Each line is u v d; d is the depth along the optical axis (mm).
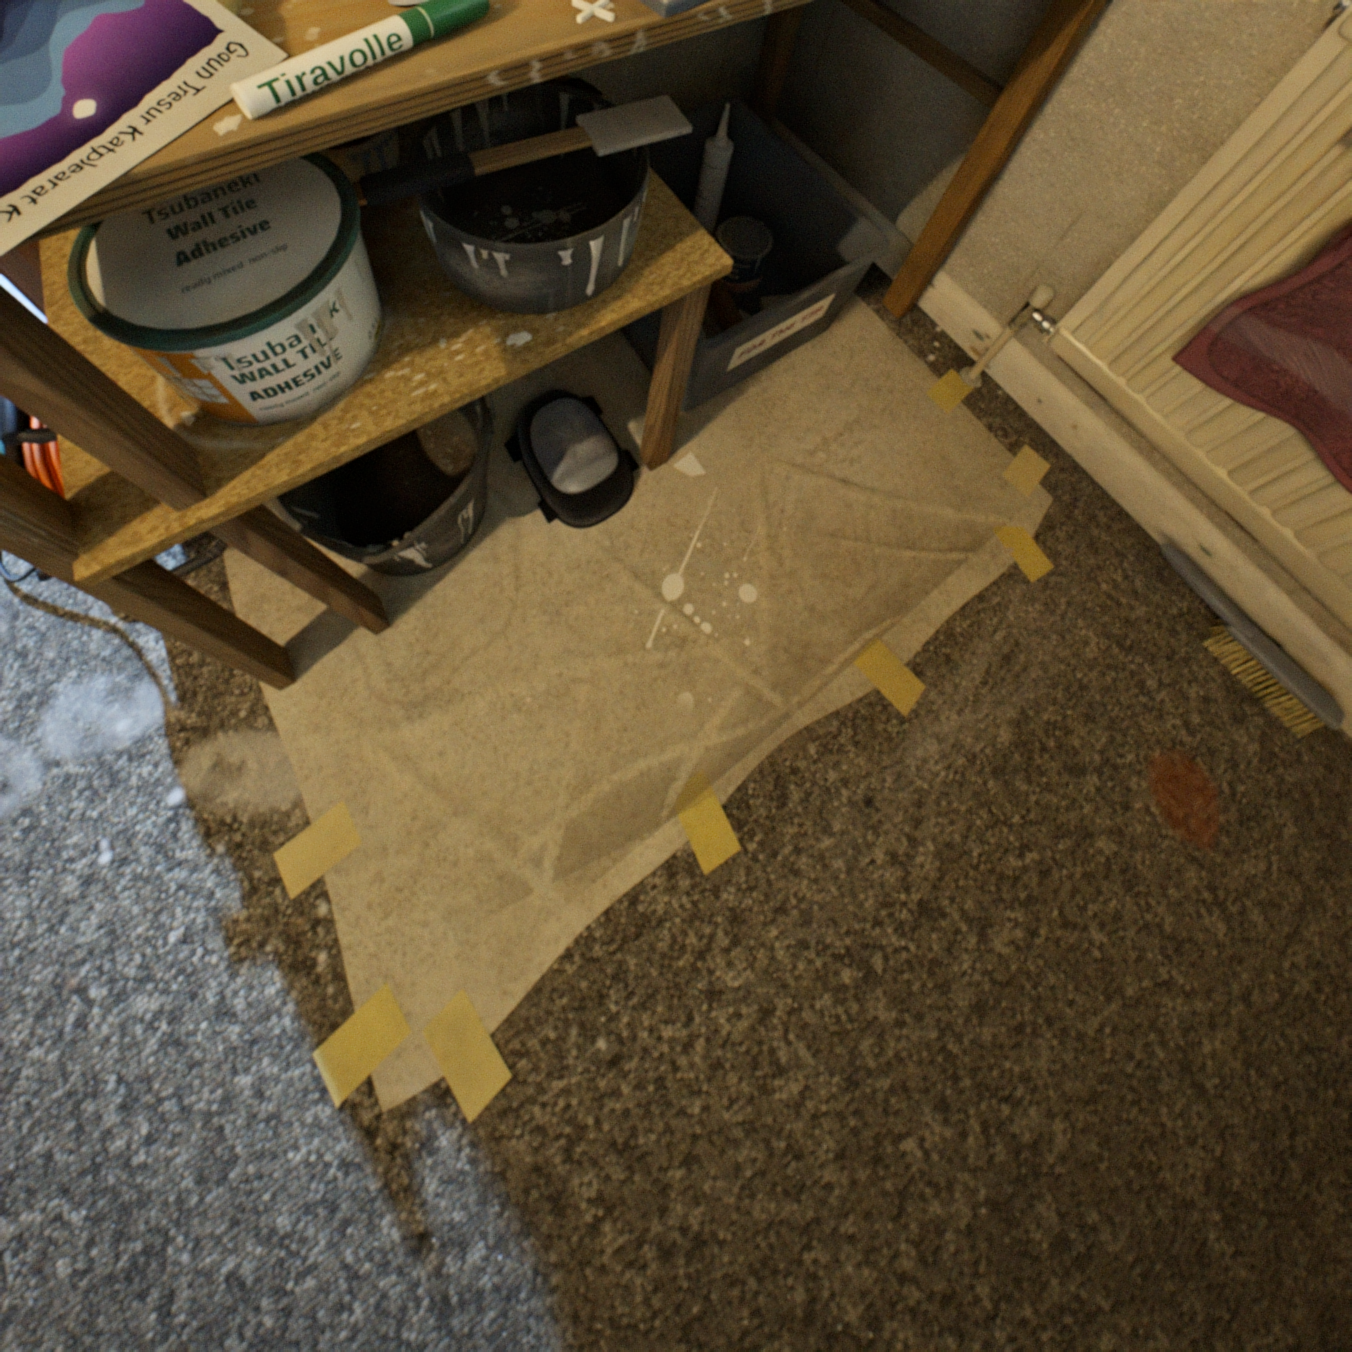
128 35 273
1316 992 665
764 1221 542
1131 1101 605
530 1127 570
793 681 838
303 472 474
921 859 729
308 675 791
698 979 649
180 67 278
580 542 927
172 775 713
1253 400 614
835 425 1081
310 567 617
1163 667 882
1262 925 703
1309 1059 629
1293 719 834
